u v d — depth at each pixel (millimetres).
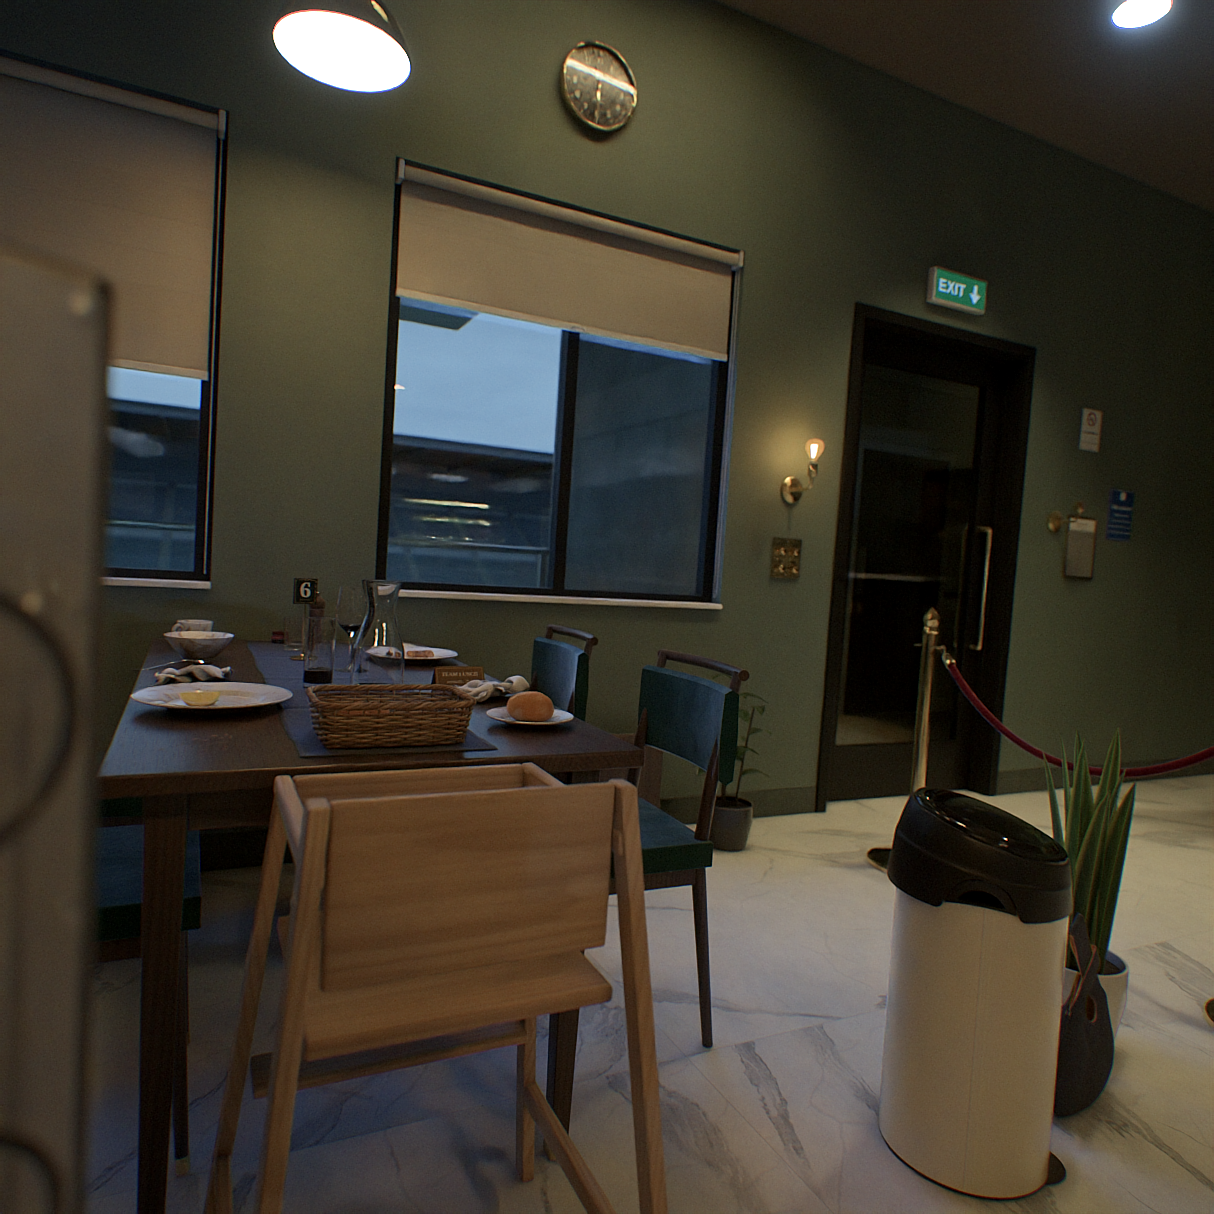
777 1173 1483
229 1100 1163
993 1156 1445
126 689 2520
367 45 2082
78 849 316
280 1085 806
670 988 2108
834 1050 1880
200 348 2571
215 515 2591
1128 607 4654
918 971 1511
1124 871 3227
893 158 3671
